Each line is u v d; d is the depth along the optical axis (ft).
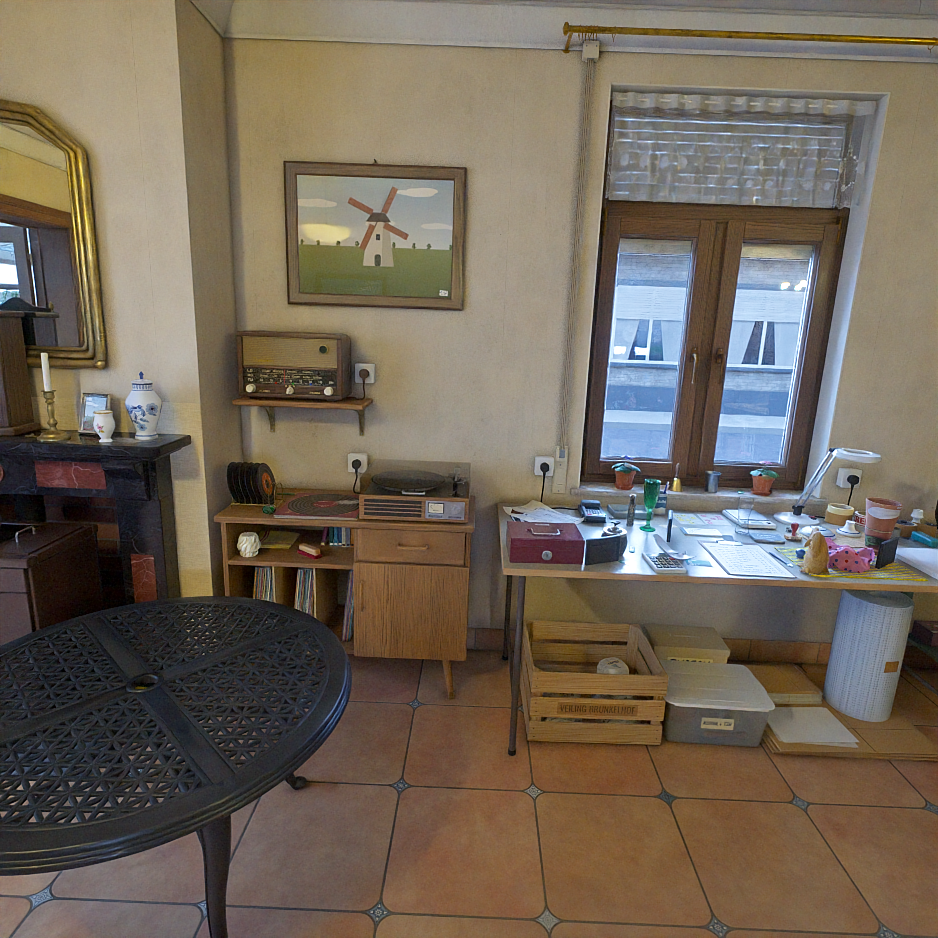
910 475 8.778
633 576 6.467
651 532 7.822
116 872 5.475
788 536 7.715
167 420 7.499
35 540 6.857
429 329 8.417
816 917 5.305
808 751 7.317
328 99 7.787
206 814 3.874
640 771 6.990
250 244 8.201
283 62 7.699
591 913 5.262
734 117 8.204
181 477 7.661
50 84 6.669
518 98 7.751
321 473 8.906
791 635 9.374
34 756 4.258
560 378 8.541
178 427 7.517
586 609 9.328
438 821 6.176
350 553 8.127
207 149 7.354
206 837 4.269
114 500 8.647
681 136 8.010
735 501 8.905
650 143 8.493
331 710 4.880
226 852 4.333
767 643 9.383
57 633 5.892
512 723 7.074
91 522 8.754
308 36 7.601
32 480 7.323
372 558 7.629
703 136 8.461
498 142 7.870
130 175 6.866
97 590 7.590
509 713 7.950
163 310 7.197
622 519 8.320
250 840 5.865
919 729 7.948
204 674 5.311
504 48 7.626
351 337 8.458
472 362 8.510
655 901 5.396
